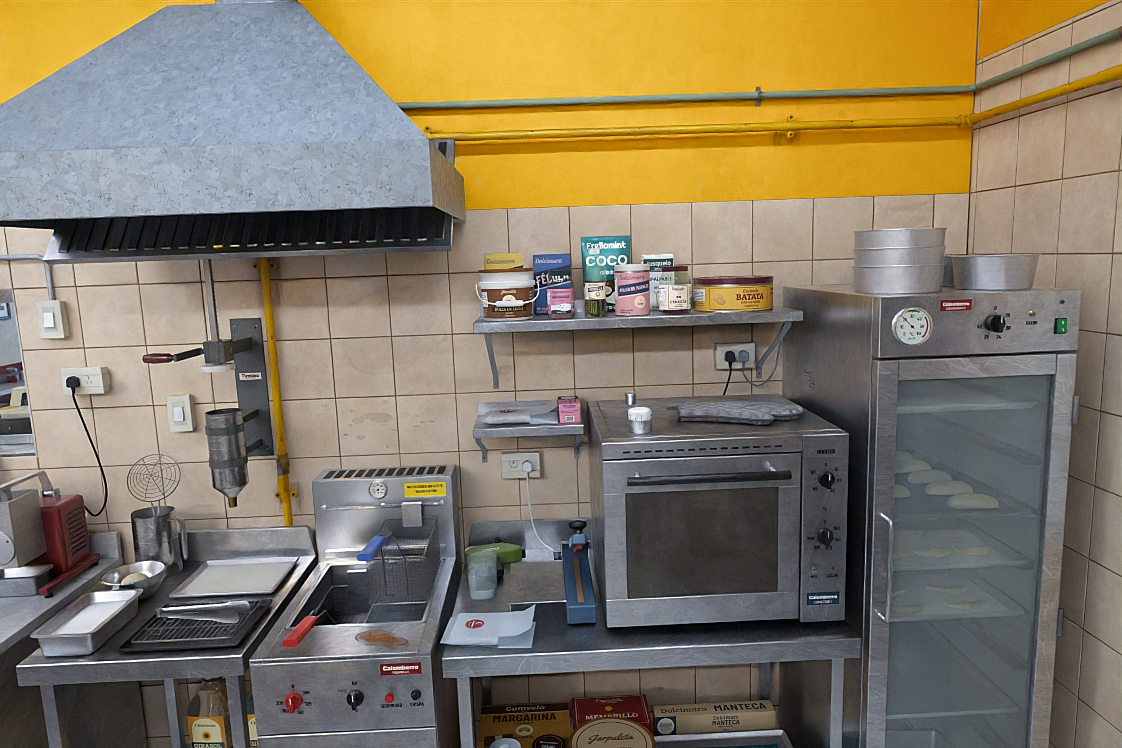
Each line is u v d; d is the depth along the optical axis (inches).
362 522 93.28
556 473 99.59
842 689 76.33
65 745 74.82
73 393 93.50
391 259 94.62
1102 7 72.36
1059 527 73.08
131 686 99.59
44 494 93.94
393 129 63.79
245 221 79.62
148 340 95.25
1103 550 75.01
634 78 92.33
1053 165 80.04
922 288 72.11
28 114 65.22
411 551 93.02
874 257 73.28
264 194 63.31
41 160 62.34
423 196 63.73
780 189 94.94
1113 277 72.32
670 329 97.09
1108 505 74.11
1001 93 88.39
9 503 84.34
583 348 97.12
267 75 68.64
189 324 95.10
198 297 94.62
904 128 94.25
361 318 95.65
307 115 65.01
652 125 93.25
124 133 63.58
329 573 92.45
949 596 82.05
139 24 73.95
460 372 97.11
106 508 98.46
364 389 97.07
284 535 95.67
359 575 92.27
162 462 97.73
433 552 87.74
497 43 91.21
